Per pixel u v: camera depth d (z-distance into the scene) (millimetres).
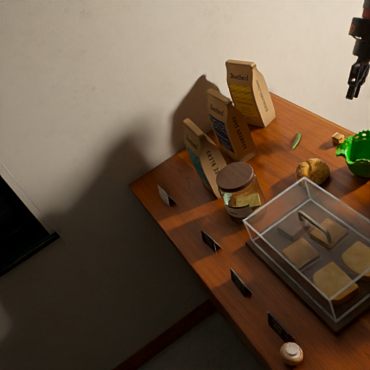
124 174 1681
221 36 1611
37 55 1359
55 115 1465
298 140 1511
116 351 2077
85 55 1424
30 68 1367
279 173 1441
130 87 1540
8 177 1485
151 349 2171
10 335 1768
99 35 1416
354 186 1288
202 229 1387
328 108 2008
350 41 1895
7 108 1387
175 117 1672
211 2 1537
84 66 1438
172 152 1734
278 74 1800
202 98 1689
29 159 1490
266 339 1051
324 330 1016
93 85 1478
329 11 1778
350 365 942
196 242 1356
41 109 1436
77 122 1509
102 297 1896
